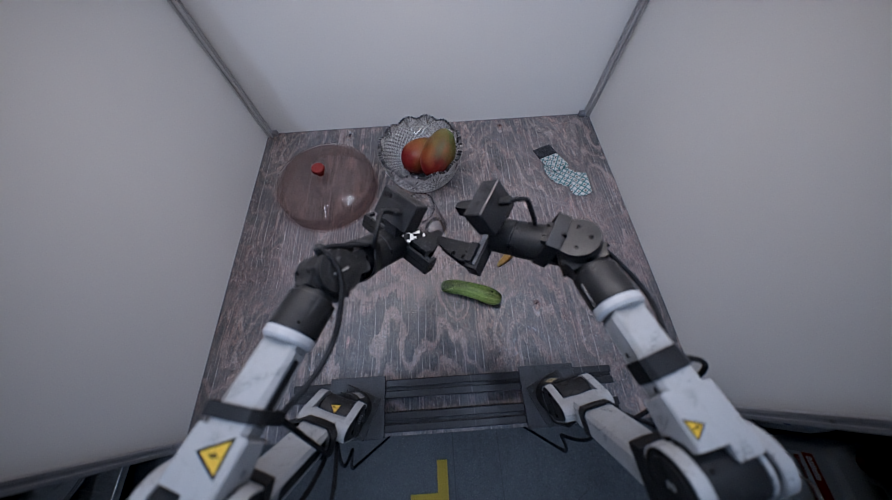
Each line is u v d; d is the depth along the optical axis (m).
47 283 0.444
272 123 1.040
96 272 0.510
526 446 1.232
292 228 0.899
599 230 0.355
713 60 0.591
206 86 0.791
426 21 0.778
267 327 0.304
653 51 0.748
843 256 0.417
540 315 0.765
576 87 0.987
